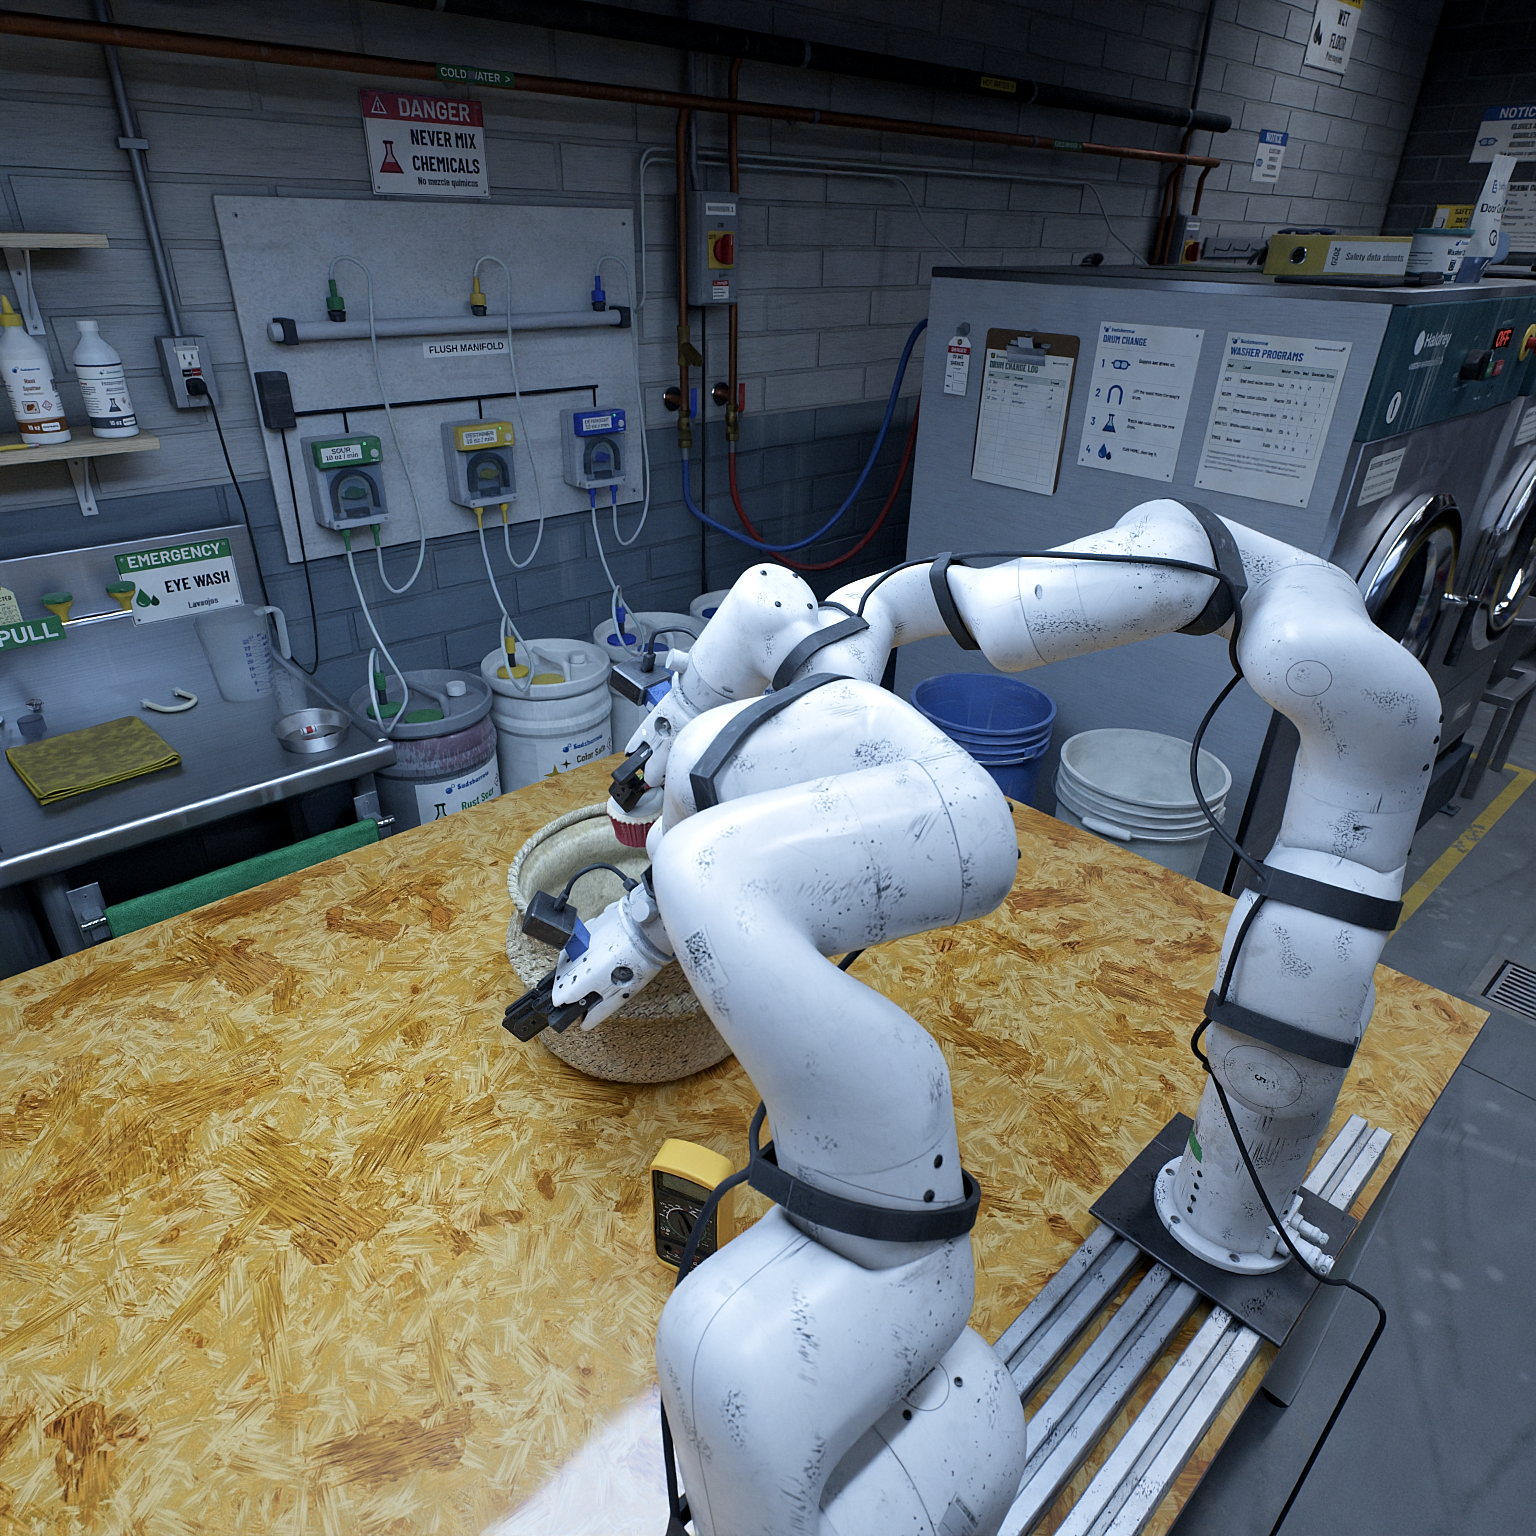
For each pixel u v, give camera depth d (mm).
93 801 1534
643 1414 819
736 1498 405
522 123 2064
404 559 2240
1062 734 2362
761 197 2515
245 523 1965
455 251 2057
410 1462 784
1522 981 2614
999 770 2028
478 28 1945
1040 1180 1029
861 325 2906
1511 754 3774
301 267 1882
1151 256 3752
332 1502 759
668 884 440
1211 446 1903
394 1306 896
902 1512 449
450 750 2052
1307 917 677
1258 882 703
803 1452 394
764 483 2876
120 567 1845
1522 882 3018
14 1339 863
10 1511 749
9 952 1460
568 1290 913
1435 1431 1619
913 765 481
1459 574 2487
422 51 1895
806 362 2814
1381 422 1716
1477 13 4501
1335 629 640
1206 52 3464
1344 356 1695
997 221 3123
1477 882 3013
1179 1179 935
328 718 1774
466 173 2025
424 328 2026
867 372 2988
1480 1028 1242
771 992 407
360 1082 1128
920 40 2666
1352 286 1781
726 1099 1117
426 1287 913
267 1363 850
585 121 2150
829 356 2863
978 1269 940
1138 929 1405
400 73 1809
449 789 2085
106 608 1856
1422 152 4795
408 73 1817
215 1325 878
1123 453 2037
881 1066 413
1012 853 466
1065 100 2982
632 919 907
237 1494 762
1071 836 1619
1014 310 2121
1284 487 1829
